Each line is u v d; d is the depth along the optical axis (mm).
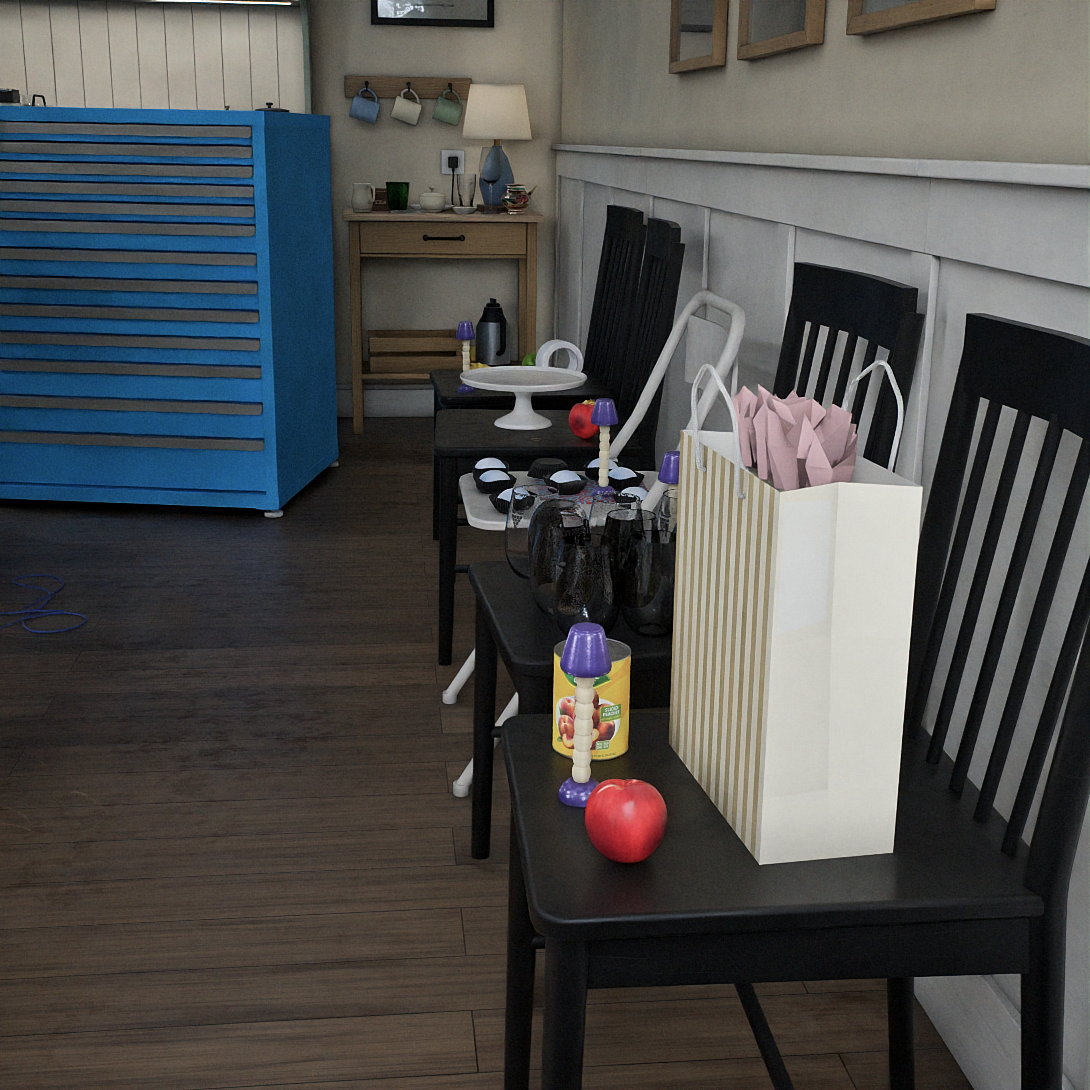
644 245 3434
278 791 2414
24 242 4024
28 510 4180
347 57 5312
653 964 1182
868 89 2036
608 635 1796
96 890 2094
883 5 1942
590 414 2938
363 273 5517
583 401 3493
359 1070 1699
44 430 4159
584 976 1170
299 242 4244
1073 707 1160
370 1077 1687
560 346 3591
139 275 4015
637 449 2910
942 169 1684
